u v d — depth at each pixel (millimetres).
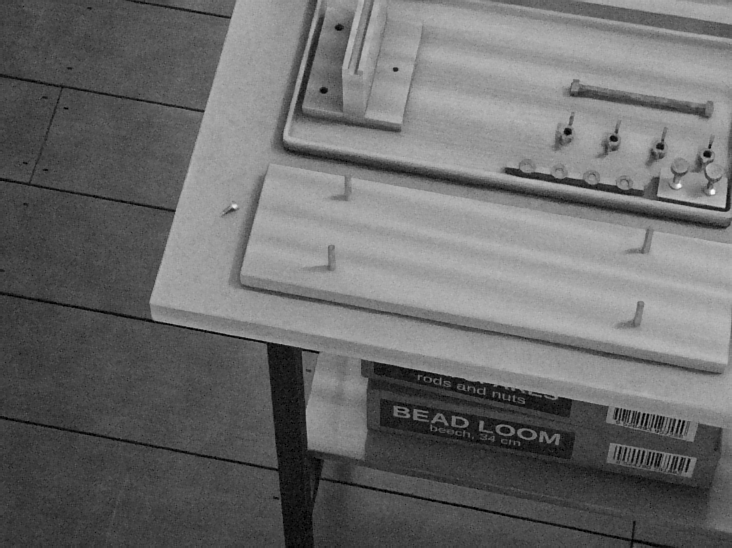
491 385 1687
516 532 1970
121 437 2031
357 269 1218
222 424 2039
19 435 2033
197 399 2056
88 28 2338
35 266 2149
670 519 1741
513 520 1977
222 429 2036
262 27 1346
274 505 1987
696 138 1287
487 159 1278
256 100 1311
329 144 1273
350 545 1962
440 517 1979
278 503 1988
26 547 1963
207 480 2003
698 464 1720
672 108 1301
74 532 1971
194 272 1234
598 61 1324
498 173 1272
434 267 1219
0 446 2026
